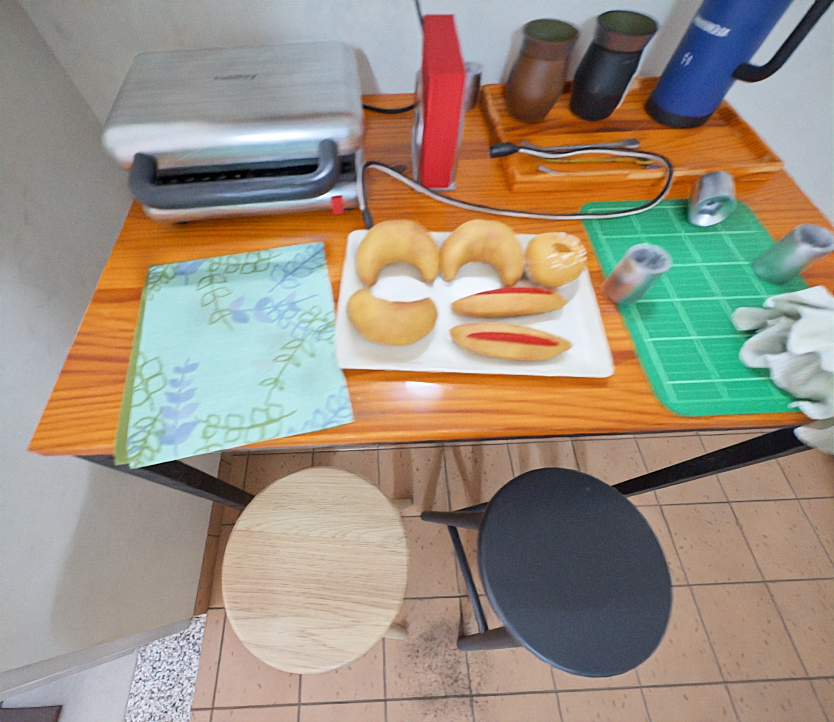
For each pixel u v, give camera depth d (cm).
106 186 62.3
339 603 52.2
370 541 55.8
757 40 43.5
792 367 32.6
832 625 87.4
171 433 32.1
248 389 34.0
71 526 52.7
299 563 54.6
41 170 50.3
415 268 40.8
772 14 41.3
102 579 57.9
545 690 82.4
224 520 99.5
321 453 107.9
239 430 32.2
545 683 82.8
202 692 82.6
